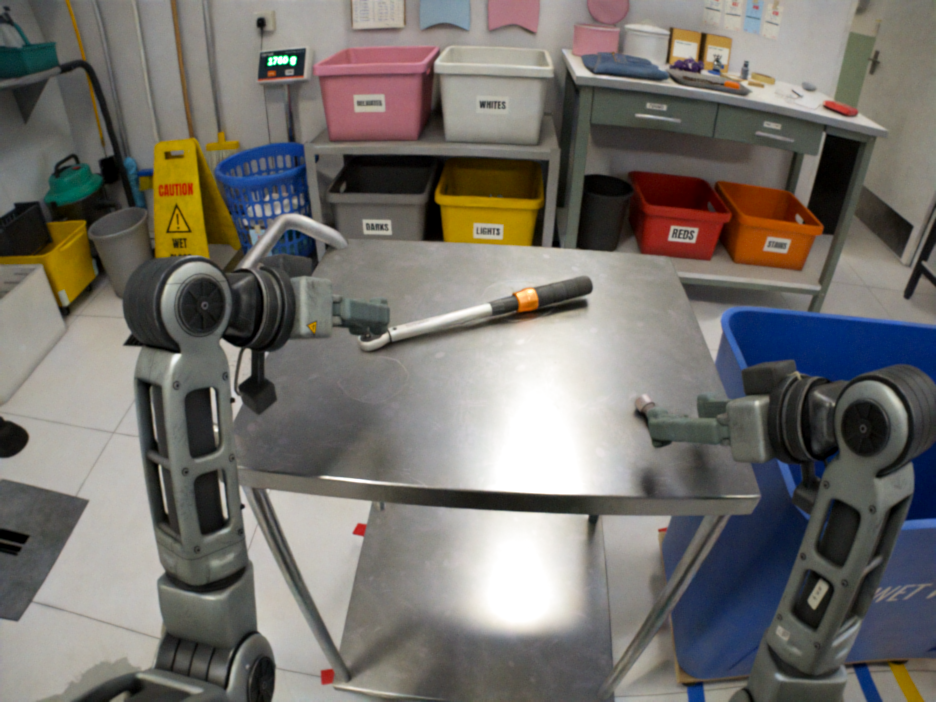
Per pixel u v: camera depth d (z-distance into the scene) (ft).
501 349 2.130
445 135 6.249
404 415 1.845
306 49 6.690
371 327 1.776
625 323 2.281
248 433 1.754
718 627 2.567
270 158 8.017
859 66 10.052
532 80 5.721
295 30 6.798
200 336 1.165
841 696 1.099
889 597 2.192
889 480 0.971
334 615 3.820
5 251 6.075
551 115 7.365
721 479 1.632
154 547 4.122
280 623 3.724
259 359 1.458
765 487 2.161
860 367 3.017
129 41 6.790
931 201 7.759
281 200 6.578
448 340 2.167
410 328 2.137
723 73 6.407
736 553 2.408
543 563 3.728
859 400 0.985
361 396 1.911
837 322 2.856
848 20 5.968
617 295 2.447
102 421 5.238
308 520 4.497
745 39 6.397
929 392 0.945
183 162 6.602
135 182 8.016
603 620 3.365
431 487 1.616
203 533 1.235
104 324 6.634
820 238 9.199
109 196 8.460
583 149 5.808
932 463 3.379
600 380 1.999
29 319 5.683
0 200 6.396
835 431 1.067
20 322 5.521
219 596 1.206
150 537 4.196
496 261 2.656
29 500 4.309
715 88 5.229
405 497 1.650
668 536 3.666
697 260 6.897
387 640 3.241
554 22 6.599
